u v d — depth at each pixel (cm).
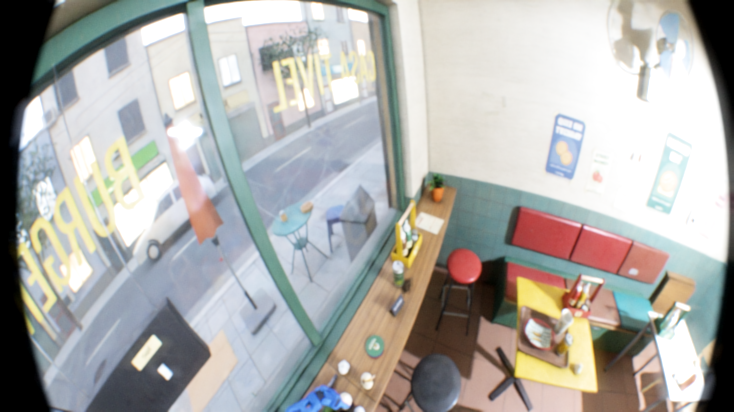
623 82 41.5
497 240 164.3
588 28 47.3
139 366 16.8
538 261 142.6
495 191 146.8
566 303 77.1
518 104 106.0
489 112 122.8
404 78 109.8
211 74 31.5
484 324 160.1
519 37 84.1
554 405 80.3
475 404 111.6
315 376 74.2
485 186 151.0
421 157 156.0
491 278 186.5
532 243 136.3
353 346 83.6
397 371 149.6
